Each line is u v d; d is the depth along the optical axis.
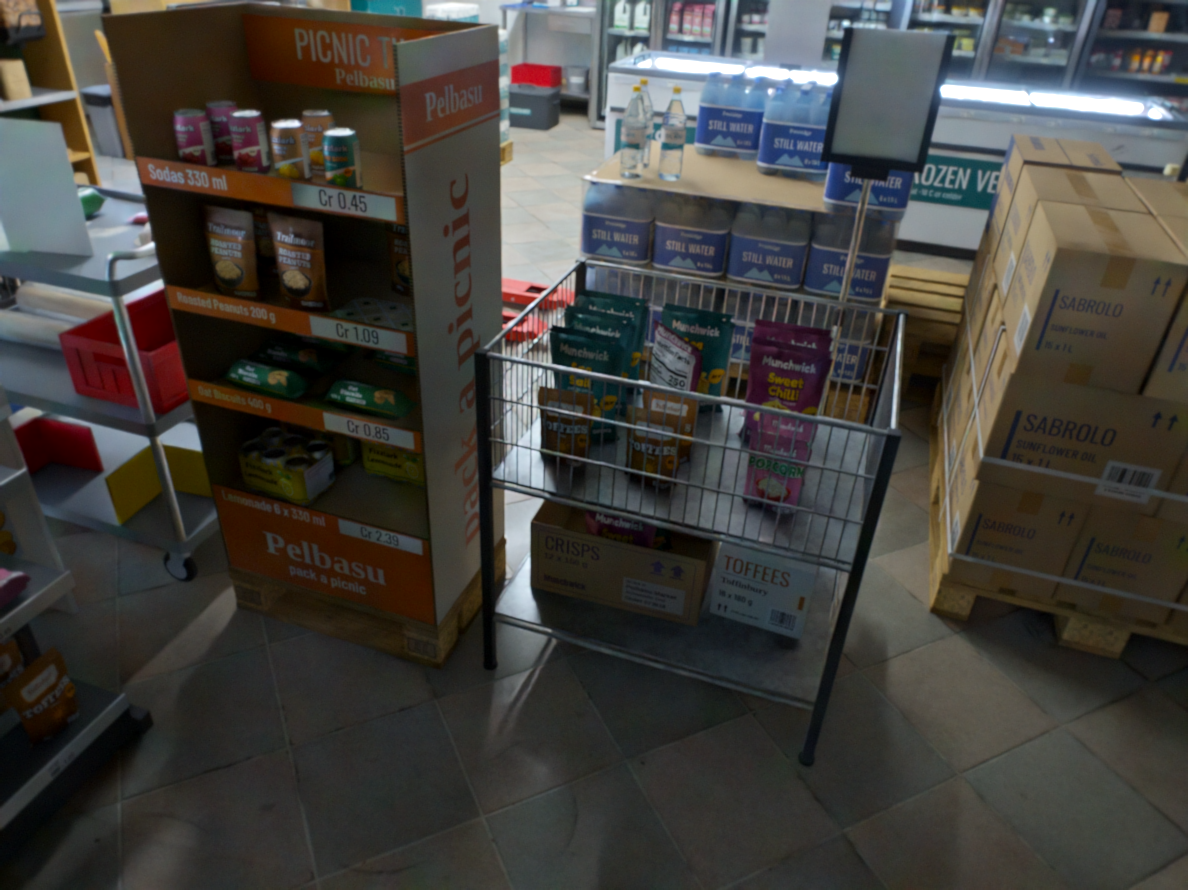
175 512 2.125
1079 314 1.826
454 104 1.557
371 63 1.754
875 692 2.072
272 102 1.899
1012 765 1.907
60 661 1.700
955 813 1.796
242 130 1.617
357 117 1.848
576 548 1.980
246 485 2.043
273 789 1.771
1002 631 2.275
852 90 1.961
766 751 1.909
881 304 4.007
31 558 2.015
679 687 2.058
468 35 1.553
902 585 2.419
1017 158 2.538
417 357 1.629
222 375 1.908
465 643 2.151
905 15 6.363
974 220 4.754
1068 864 1.707
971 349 2.586
